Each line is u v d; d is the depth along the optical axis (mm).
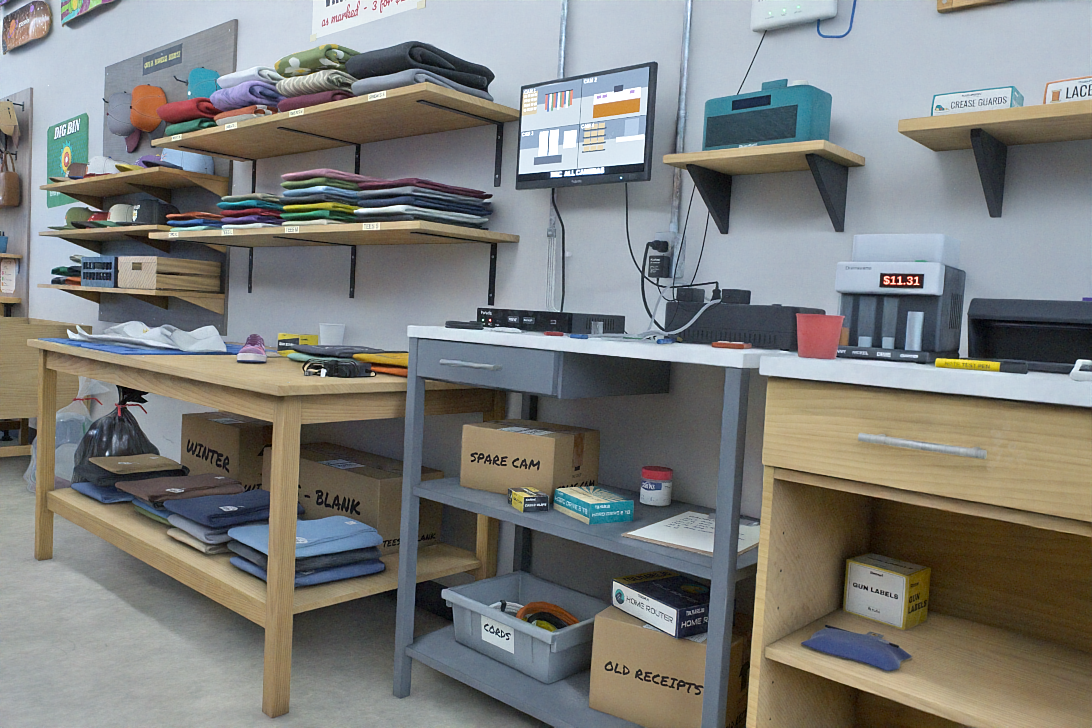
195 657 2244
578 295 2264
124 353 2469
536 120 2203
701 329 1800
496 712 2031
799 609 1507
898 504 1690
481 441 2031
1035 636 1531
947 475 1197
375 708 2018
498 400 2395
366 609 2665
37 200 5007
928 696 1258
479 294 2517
